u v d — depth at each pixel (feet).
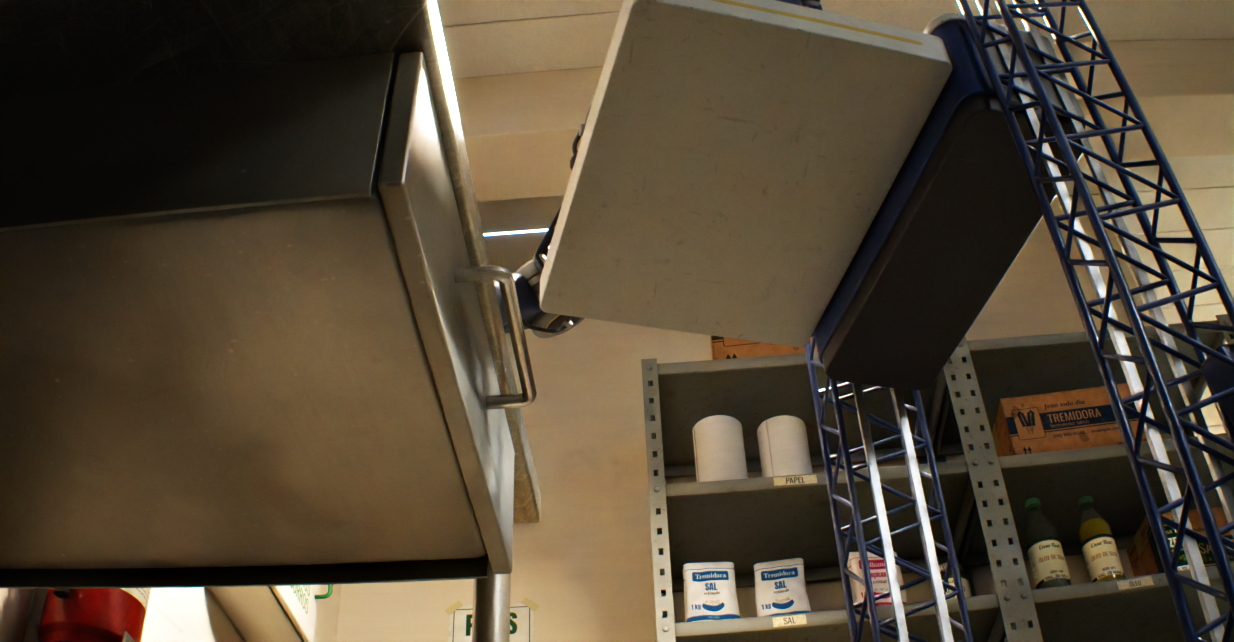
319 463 3.301
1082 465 8.922
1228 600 2.446
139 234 2.634
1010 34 3.816
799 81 3.995
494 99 10.996
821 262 4.633
